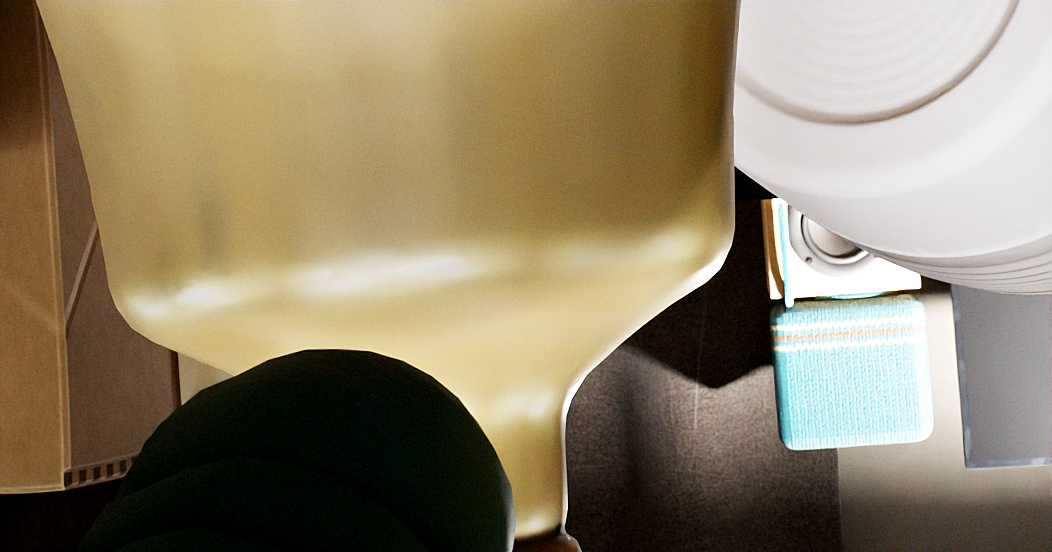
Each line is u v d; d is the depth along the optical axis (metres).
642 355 2.793
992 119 0.280
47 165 0.550
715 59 0.197
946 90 0.283
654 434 2.785
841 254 2.584
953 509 2.811
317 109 0.182
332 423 0.114
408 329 0.186
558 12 0.185
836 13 0.289
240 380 0.119
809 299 2.644
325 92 0.182
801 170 0.287
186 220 0.186
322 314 0.184
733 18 0.201
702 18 0.195
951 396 2.815
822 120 0.287
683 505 2.769
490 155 0.183
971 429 2.550
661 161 0.190
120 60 0.189
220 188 0.185
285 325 0.186
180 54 0.185
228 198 0.184
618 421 2.820
